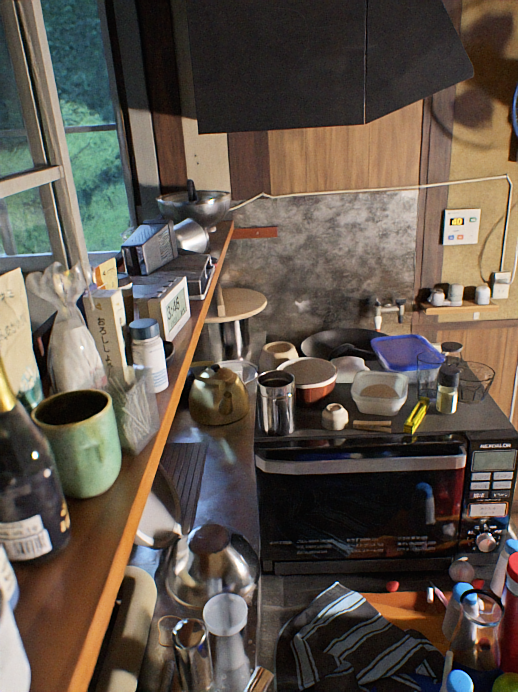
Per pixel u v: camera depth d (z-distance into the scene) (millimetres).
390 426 1093
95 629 440
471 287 2095
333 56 1128
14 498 462
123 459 644
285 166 1929
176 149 1909
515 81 1810
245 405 1577
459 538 1131
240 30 1113
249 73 1144
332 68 1137
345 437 1077
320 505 1099
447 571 1170
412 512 1102
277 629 1059
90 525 543
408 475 1066
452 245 2032
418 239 2020
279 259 2063
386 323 2159
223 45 1124
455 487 1076
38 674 399
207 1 1094
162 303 924
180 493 1275
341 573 1182
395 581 1119
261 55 1130
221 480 1316
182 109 1863
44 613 449
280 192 1964
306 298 2123
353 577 1170
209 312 1856
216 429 1529
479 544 1106
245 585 1001
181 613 973
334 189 1959
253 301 1936
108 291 743
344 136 1888
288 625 1063
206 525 1059
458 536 1132
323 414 1100
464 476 1075
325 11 1097
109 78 1901
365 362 1368
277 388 1036
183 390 1738
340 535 1129
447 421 1098
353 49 1123
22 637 429
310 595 1134
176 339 976
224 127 1187
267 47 1124
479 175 1931
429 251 2037
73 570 490
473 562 1163
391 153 1907
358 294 2113
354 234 2021
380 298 2118
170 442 1481
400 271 2073
